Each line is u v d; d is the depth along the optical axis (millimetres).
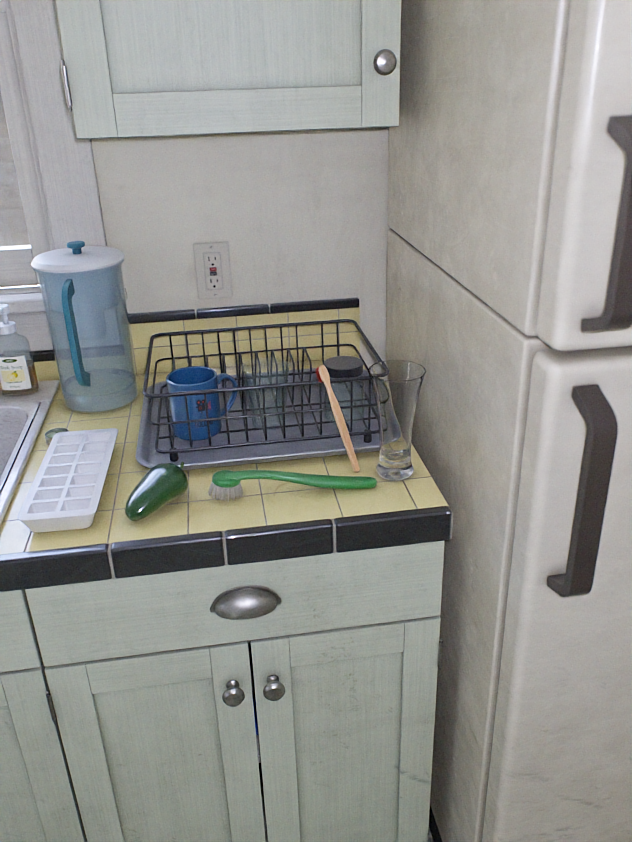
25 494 1120
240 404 1389
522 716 1013
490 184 908
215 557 1009
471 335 1025
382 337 1615
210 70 1062
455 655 1246
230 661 1121
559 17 708
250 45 1056
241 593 1060
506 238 875
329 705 1203
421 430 1329
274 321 1548
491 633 1056
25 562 966
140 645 1081
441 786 1422
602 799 1119
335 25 1062
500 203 883
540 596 924
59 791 1180
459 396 1100
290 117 1098
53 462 1164
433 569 1106
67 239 1408
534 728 1027
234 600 1054
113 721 1146
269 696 1121
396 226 1371
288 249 1502
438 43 1049
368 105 1107
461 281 1045
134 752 1181
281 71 1077
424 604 1133
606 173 706
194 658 1108
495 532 1002
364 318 1590
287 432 1277
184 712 1161
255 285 1523
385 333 1613
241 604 1052
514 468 922
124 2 1010
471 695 1178
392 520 1029
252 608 1054
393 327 1465
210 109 1076
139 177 1399
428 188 1157
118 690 1121
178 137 1380
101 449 1205
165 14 1023
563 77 707
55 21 1255
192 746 1195
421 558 1094
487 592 1057
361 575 1090
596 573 922
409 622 1144
